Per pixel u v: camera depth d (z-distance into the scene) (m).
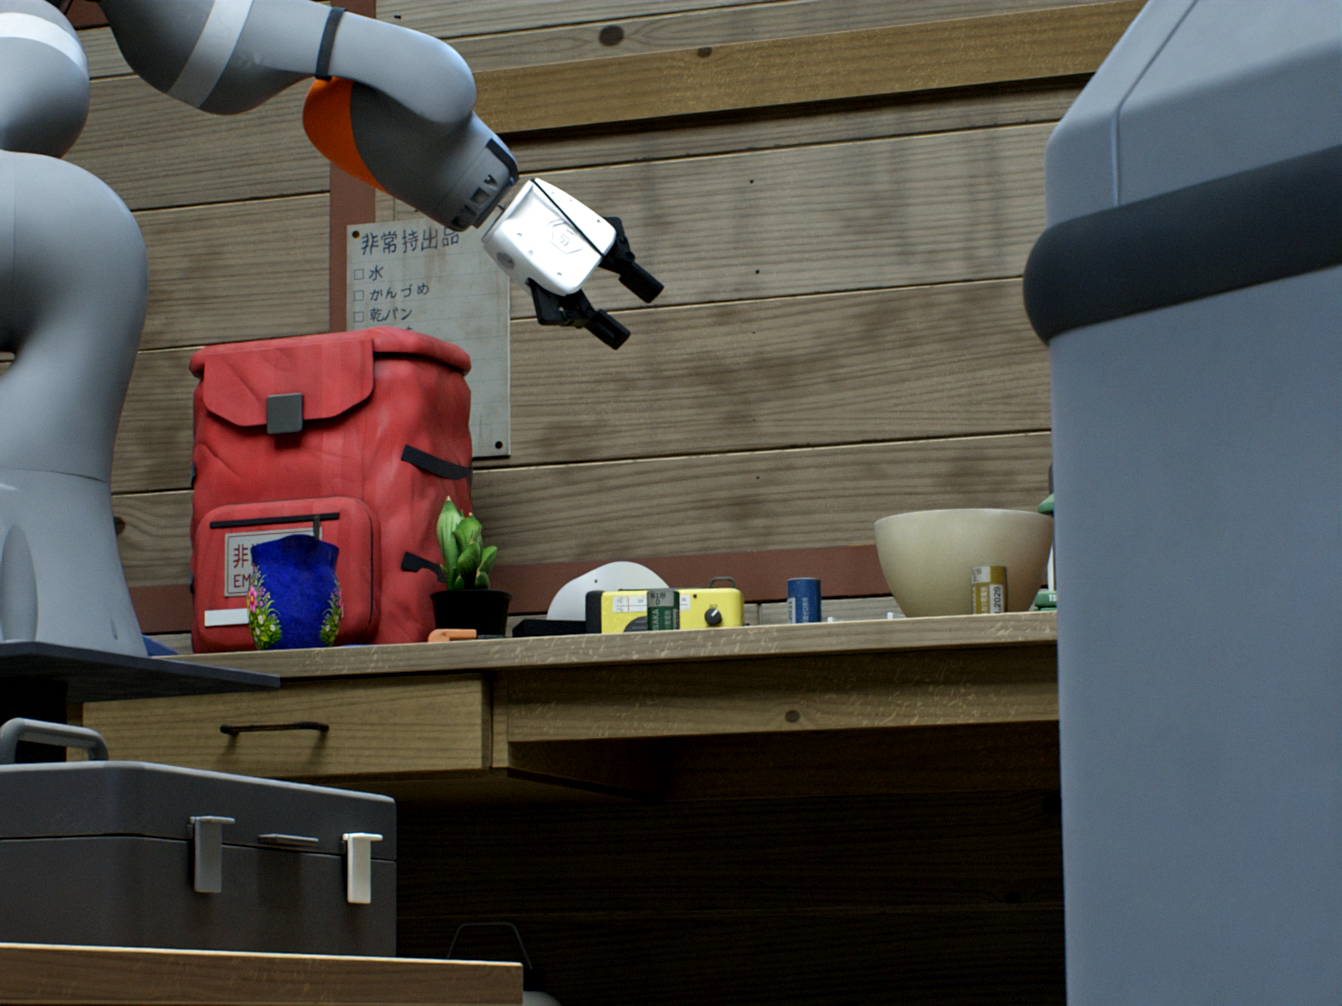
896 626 3.265
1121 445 0.892
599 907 3.950
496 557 4.052
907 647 3.263
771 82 3.993
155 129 4.284
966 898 3.808
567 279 3.314
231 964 1.931
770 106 3.995
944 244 3.921
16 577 2.799
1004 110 3.918
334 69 3.226
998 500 3.858
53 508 2.824
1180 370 0.877
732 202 4.015
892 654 3.299
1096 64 3.865
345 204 4.178
